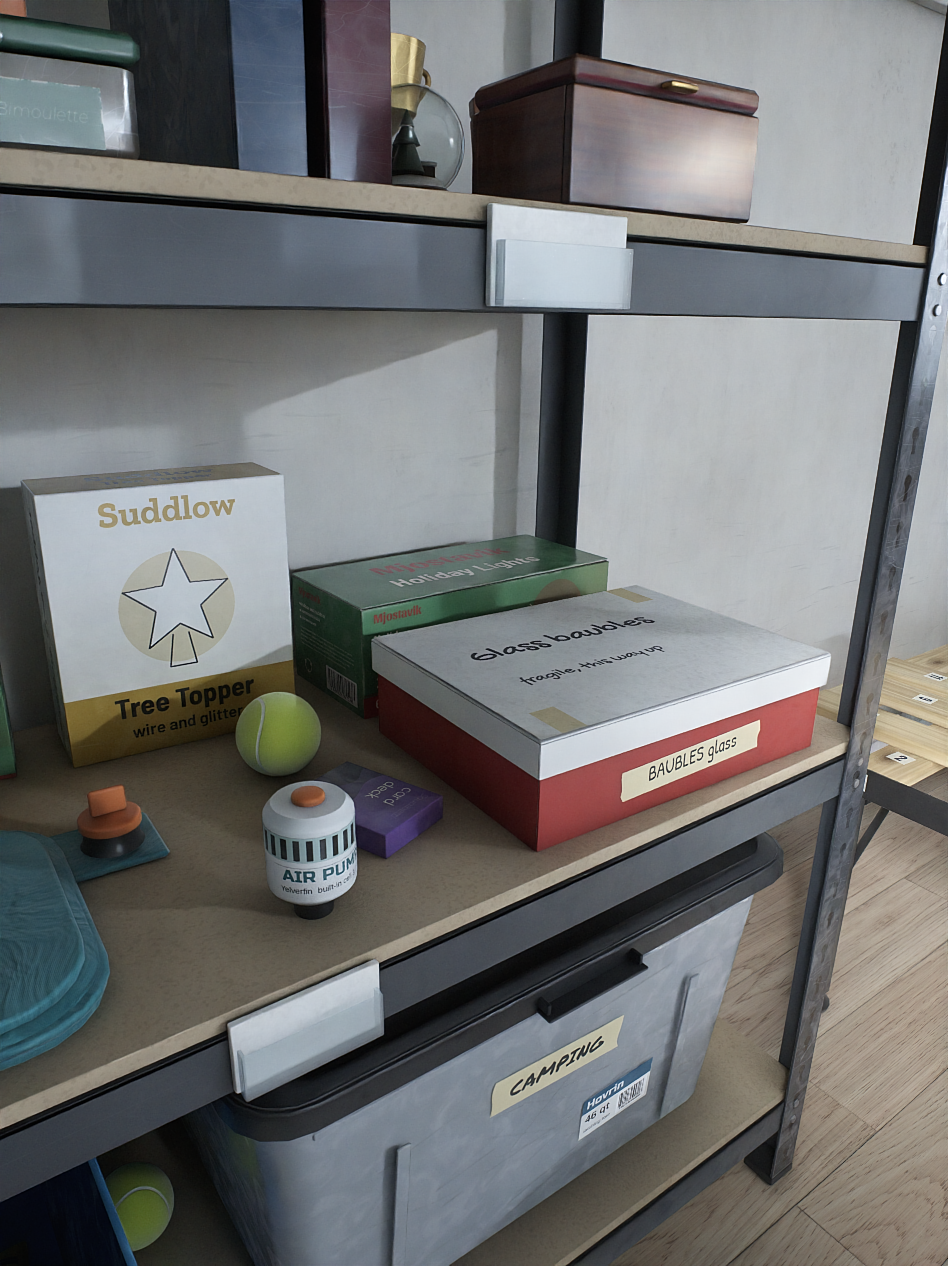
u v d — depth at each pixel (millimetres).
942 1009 1208
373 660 765
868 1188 954
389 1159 630
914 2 1275
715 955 816
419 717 721
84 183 325
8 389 742
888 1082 1090
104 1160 829
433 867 597
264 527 742
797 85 1182
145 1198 731
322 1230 615
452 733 682
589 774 622
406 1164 631
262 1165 584
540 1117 735
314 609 851
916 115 1349
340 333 902
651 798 668
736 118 550
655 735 644
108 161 328
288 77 515
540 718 613
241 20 492
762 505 1389
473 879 585
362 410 940
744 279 542
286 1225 606
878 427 1521
